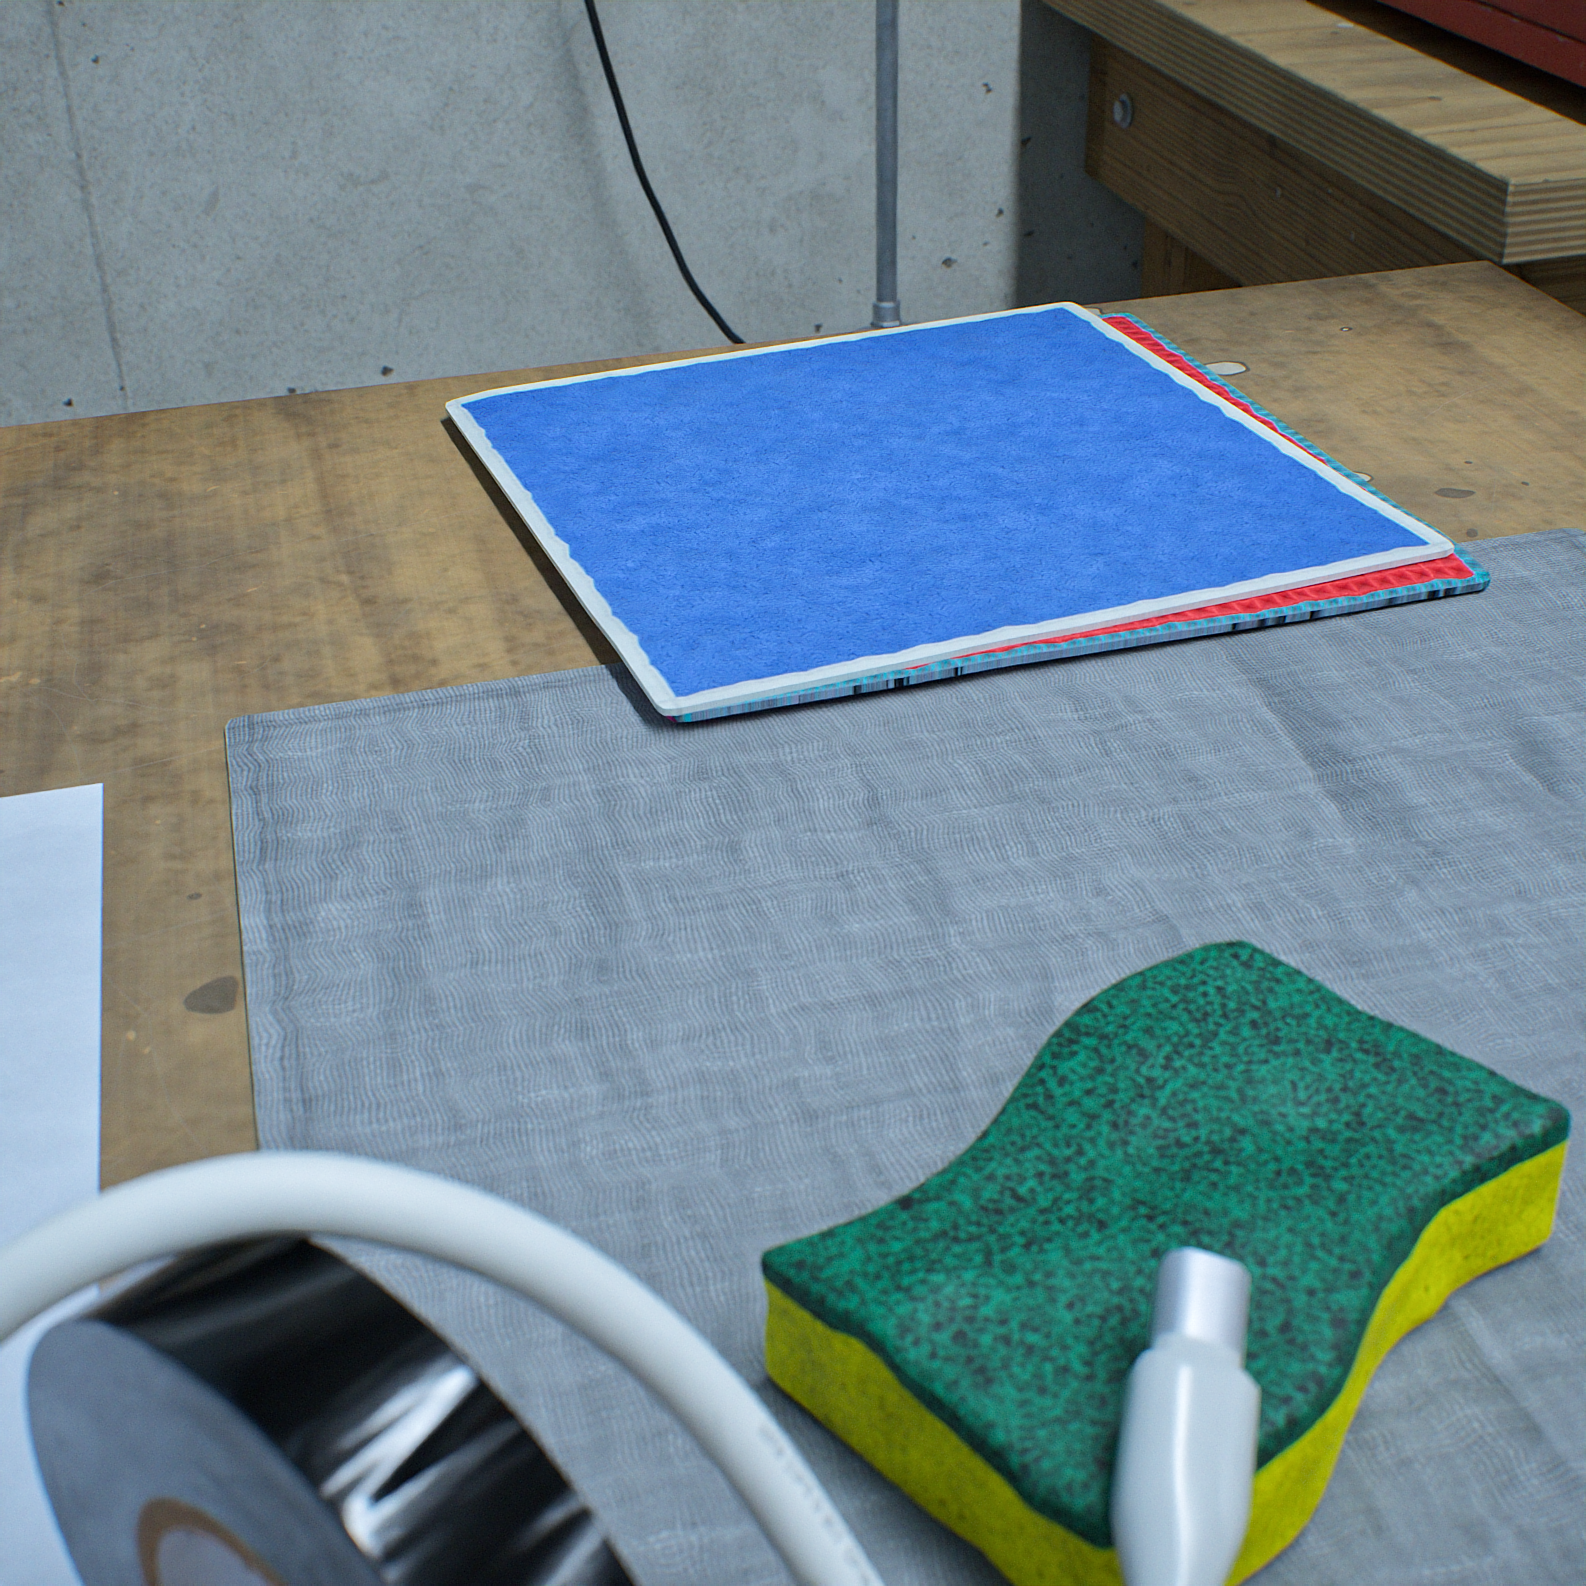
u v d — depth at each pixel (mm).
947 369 643
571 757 468
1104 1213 306
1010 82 1736
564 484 577
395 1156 359
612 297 1741
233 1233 210
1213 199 1542
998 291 1824
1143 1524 249
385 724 482
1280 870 425
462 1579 189
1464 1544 288
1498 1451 301
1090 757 463
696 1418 228
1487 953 400
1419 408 629
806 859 432
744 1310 327
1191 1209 305
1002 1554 281
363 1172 213
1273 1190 309
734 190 1723
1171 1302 269
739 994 395
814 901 419
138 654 515
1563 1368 314
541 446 600
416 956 407
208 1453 204
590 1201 349
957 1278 294
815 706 485
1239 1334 268
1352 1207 306
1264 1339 285
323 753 472
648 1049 382
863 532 548
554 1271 219
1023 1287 294
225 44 1572
